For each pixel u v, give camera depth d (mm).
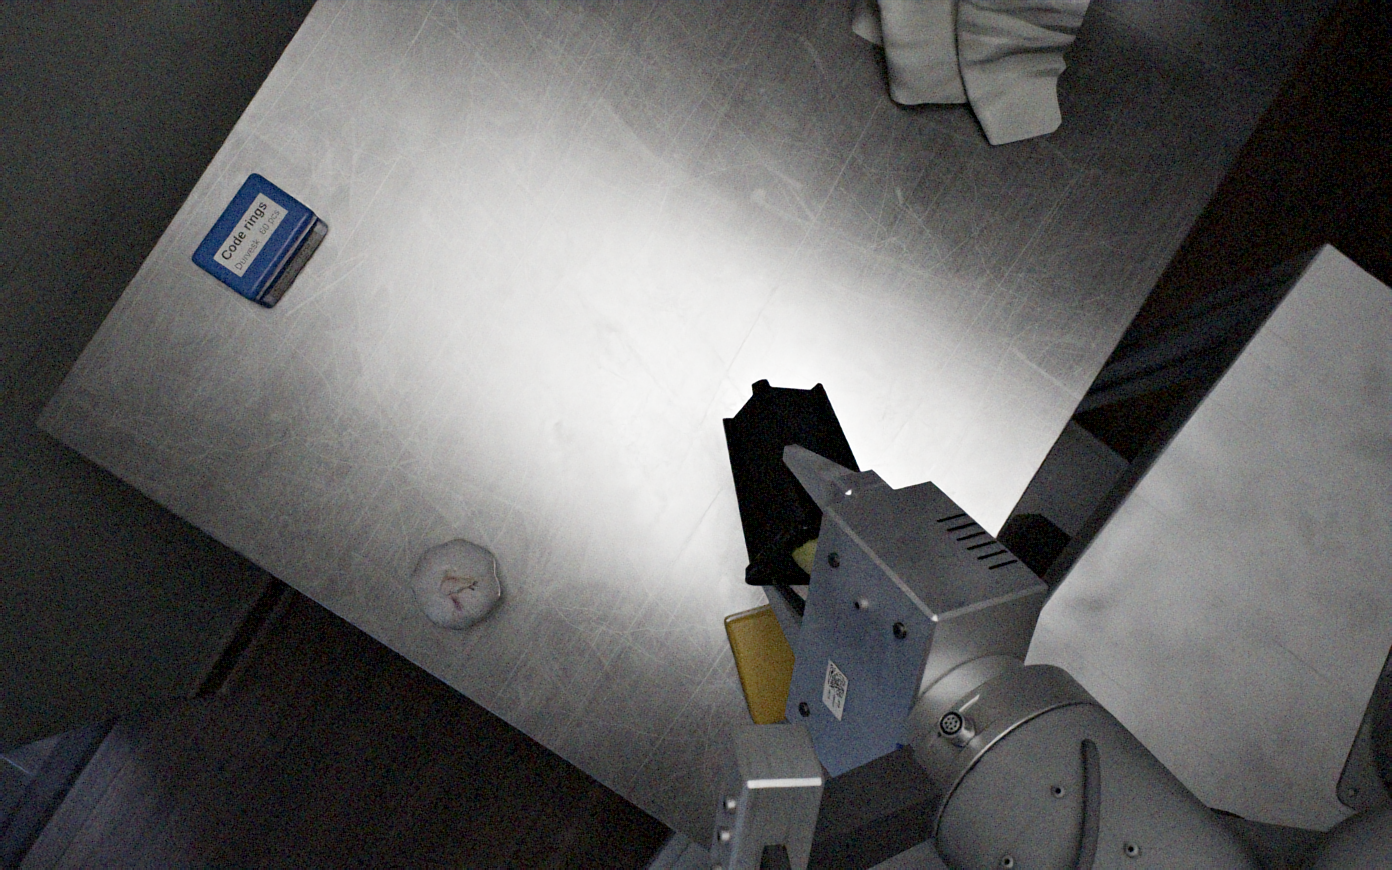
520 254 813
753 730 415
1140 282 811
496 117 819
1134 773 424
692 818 791
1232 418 803
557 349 809
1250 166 1688
